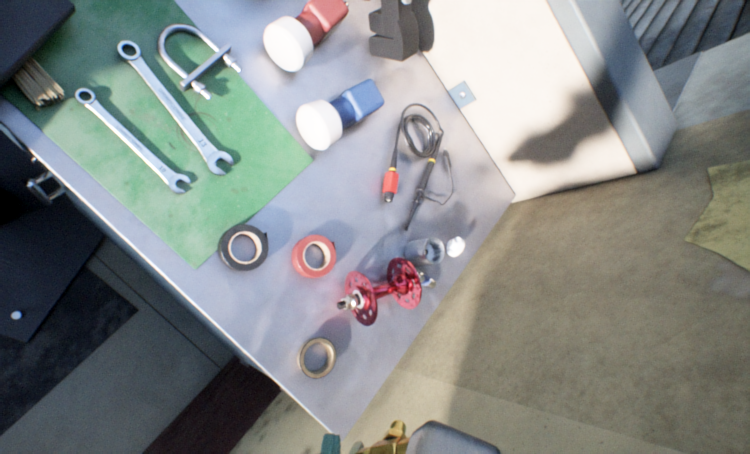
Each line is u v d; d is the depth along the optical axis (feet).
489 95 2.162
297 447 2.003
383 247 1.933
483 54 2.022
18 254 3.103
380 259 1.916
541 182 2.345
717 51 2.427
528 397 1.355
